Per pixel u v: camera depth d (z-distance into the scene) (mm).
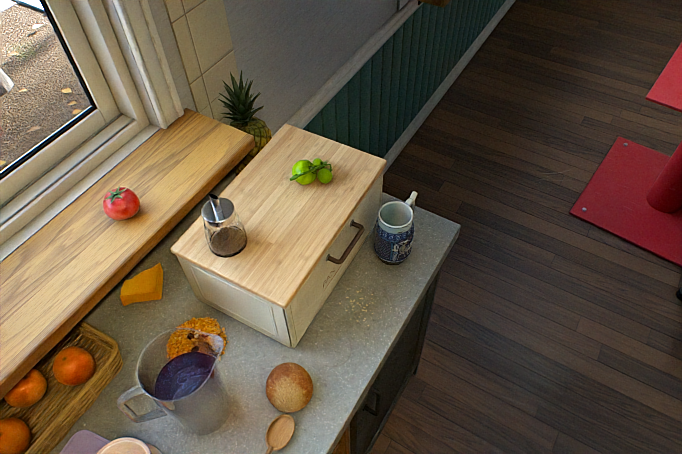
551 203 2510
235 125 1290
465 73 3159
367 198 1130
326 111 1835
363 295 1161
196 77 1201
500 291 2217
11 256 964
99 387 1016
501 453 1817
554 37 3369
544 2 3635
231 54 1275
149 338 1109
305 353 1079
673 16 3484
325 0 1560
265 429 986
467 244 2373
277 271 965
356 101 2023
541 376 1984
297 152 1158
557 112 2917
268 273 963
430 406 1924
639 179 2571
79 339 1106
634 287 2212
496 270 2283
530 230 2413
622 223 2405
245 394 1029
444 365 2021
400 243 1127
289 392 977
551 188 2569
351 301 1151
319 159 1113
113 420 1004
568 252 2332
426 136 2823
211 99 1277
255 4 1290
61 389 1039
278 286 945
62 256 961
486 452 1821
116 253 962
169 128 1174
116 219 991
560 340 2072
